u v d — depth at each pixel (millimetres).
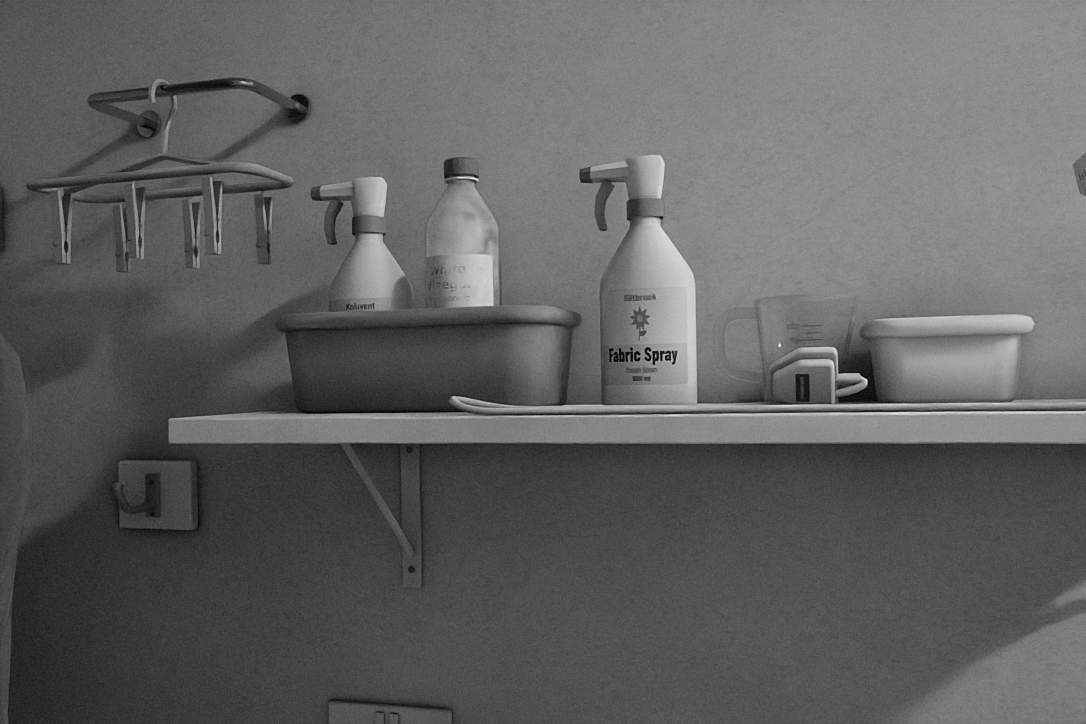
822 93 924
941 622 892
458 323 832
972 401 780
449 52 1028
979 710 883
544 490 997
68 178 975
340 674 1060
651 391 846
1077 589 862
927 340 784
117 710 1139
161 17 1127
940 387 784
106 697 1144
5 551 903
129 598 1135
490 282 912
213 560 1105
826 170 922
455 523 1024
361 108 1056
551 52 997
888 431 670
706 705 951
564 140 993
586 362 986
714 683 949
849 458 915
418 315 838
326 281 1067
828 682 920
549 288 997
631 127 974
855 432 676
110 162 1146
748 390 941
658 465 965
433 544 1031
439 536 1029
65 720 1160
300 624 1074
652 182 861
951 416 659
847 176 917
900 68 904
